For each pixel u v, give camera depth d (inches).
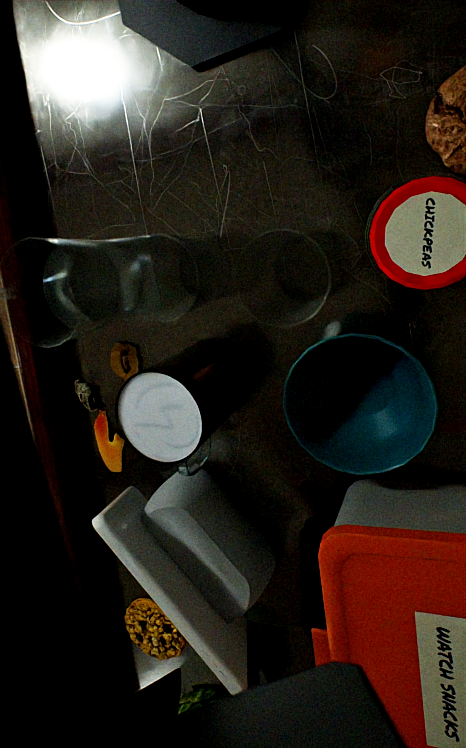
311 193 16.62
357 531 14.14
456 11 13.86
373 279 16.42
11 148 20.41
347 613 14.74
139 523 18.48
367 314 16.76
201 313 19.35
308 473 19.01
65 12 18.83
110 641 25.40
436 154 14.85
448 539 13.08
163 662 24.67
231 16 16.03
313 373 17.27
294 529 19.82
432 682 14.09
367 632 14.61
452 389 16.17
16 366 72.94
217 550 17.94
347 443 17.15
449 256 11.35
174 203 18.76
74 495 23.28
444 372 16.15
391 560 13.78
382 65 14.90
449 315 15.71
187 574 18.35
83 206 20.48
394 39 14.62
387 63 14.83
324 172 16.29
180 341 20.02
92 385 22.44
